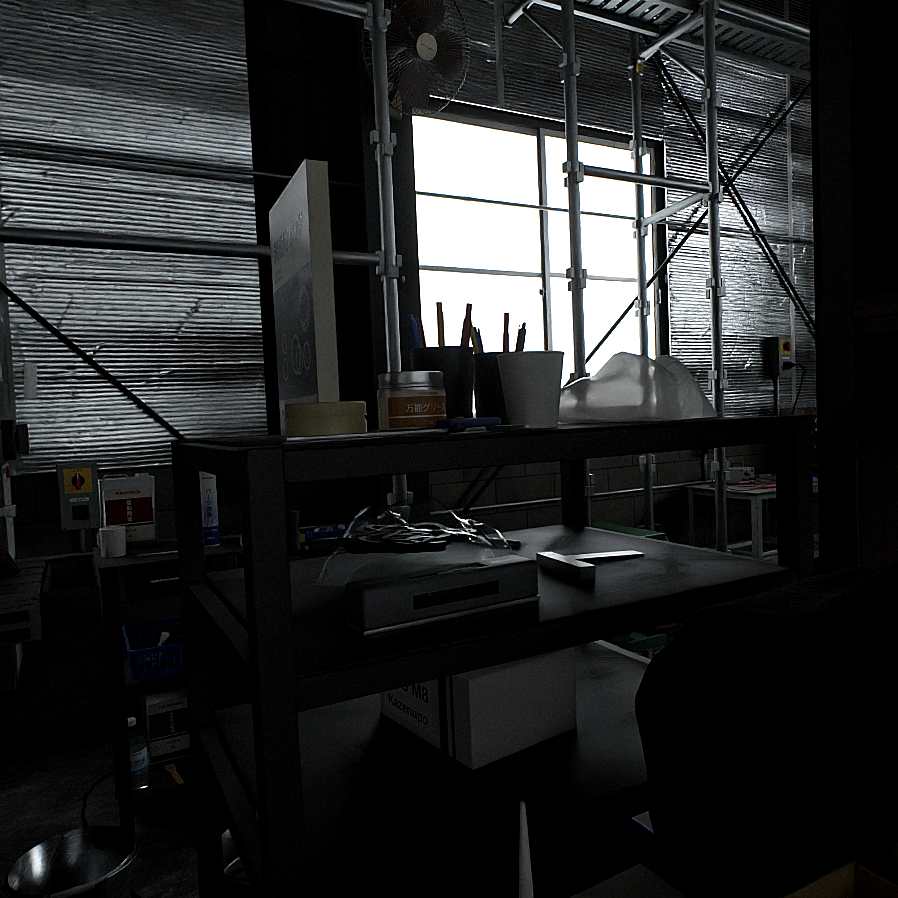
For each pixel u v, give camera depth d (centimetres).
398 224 334.6
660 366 88.4
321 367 79.5
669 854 62.2
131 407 316.6
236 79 334.6
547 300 428.5
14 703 298.1
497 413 99.9
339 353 370.8
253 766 83.2
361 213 363.3
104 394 311.4
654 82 456.6
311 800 75.2
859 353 95.0
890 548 99.3
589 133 439.4
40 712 302.7
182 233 324.9
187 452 85.9
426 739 87.6
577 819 71.4
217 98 330.8
